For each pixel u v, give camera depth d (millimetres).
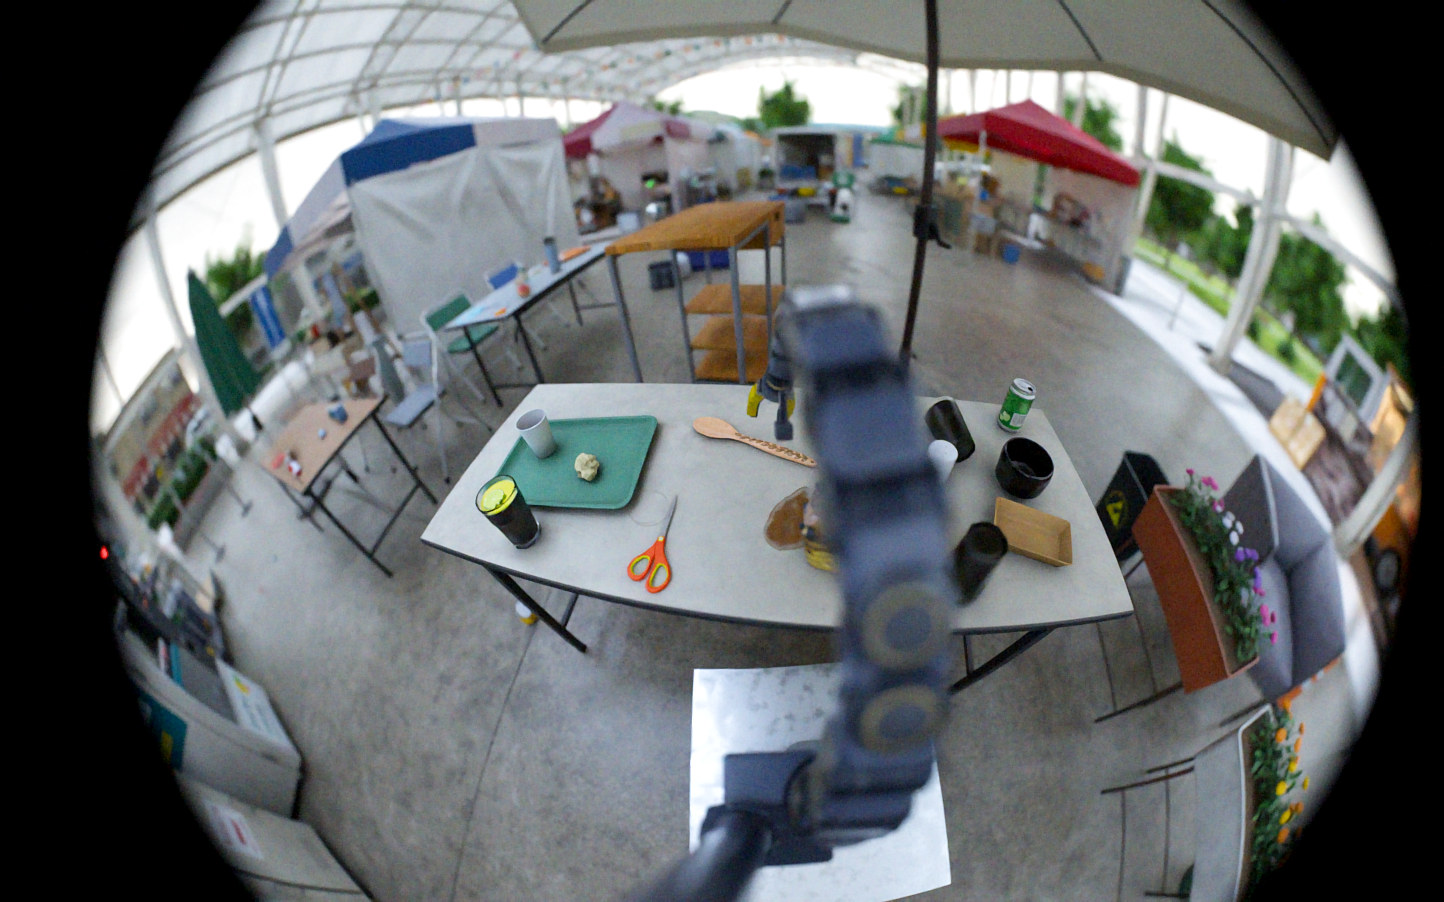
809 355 204
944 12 1113
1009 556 553
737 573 580
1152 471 1087
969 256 4632
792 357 231
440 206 2050
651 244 1152
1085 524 572
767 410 876
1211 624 409
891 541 163
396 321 1974
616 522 662
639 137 5357
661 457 780
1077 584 488
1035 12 683
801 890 297
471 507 696
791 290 370
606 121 5574
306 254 2001
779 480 717
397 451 1356
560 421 864
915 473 169
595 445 815
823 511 173
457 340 2206
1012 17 831
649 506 686
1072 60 880
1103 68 739
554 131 3131
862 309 220
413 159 1595
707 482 723
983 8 886
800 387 205
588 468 720
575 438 838
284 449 1006
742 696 538
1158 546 693
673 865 114
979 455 733
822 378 192
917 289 1483
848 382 187
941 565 161
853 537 166
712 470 746
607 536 639
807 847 247
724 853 137
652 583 571
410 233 1856
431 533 642
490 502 551
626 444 811
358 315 2268
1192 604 501
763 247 1610
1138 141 2679
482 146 2239
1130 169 2726
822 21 1411
